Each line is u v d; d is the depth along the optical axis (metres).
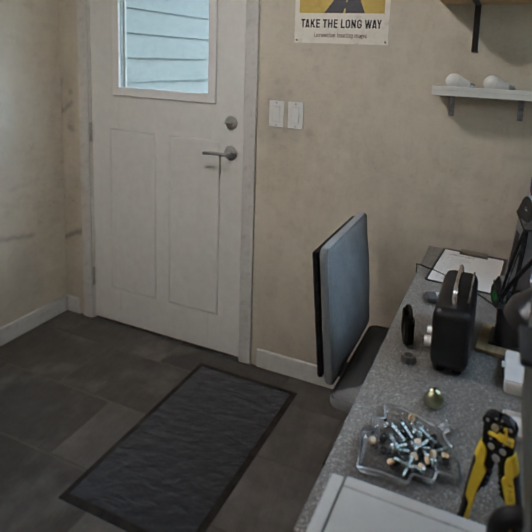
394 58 1.947
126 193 2.537
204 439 1.884
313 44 2.066
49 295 2.672
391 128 1.984
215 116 2.288
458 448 0.927
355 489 0.641
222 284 2.382
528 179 1.816
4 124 2.345
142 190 2.496
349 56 2.014
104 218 2.615
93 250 2.668
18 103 2.402
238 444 1.867
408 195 1.990
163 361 2.359
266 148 2.205
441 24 1.867
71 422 1.951
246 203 2.260
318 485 0.833
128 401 2.081
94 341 2.498
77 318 2.702
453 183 1.918
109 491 1.644
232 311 2.378
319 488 0.828
